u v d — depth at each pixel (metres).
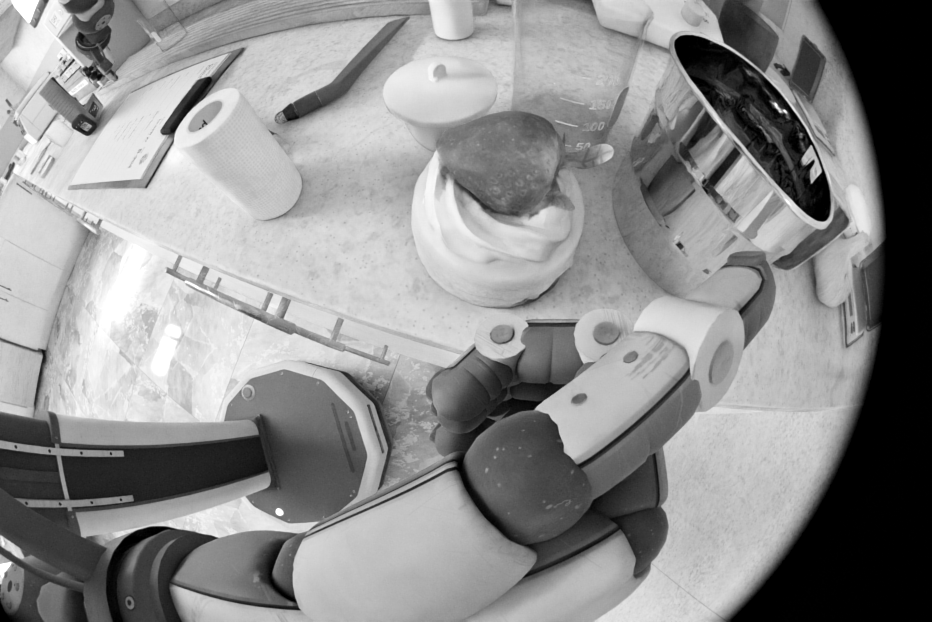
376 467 0.677
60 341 1.597
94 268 1.741
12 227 1.266
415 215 0.128
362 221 0.175
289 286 0.171
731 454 0.258
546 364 0.052
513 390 0.066
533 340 0.055
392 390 0.966
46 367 1.562
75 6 0.178
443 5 0.196
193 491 0.444
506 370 0.056
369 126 0.205
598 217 0.138
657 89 0.083
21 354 1.362
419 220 0.124
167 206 0.236
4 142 1.257
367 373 1.010
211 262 0.195
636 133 0.113
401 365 0.993
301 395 0.791
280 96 0.253
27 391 1.373
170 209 0.233
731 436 0.288
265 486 0.664
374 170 0.188
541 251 0.099
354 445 0.702
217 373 1.152
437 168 0.114
